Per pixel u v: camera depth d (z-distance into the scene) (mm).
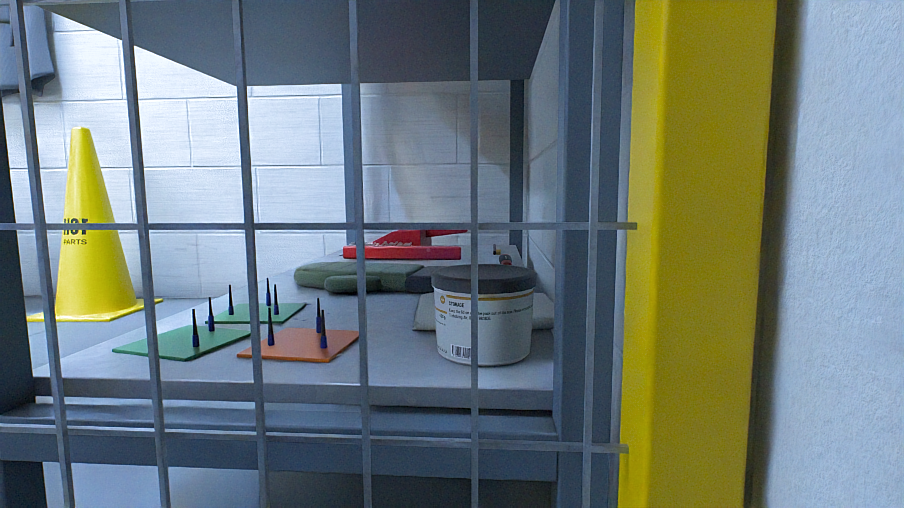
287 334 569
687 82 180
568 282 367
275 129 1637
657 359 192
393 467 395
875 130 144
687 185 184
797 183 180
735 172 182
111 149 1690
